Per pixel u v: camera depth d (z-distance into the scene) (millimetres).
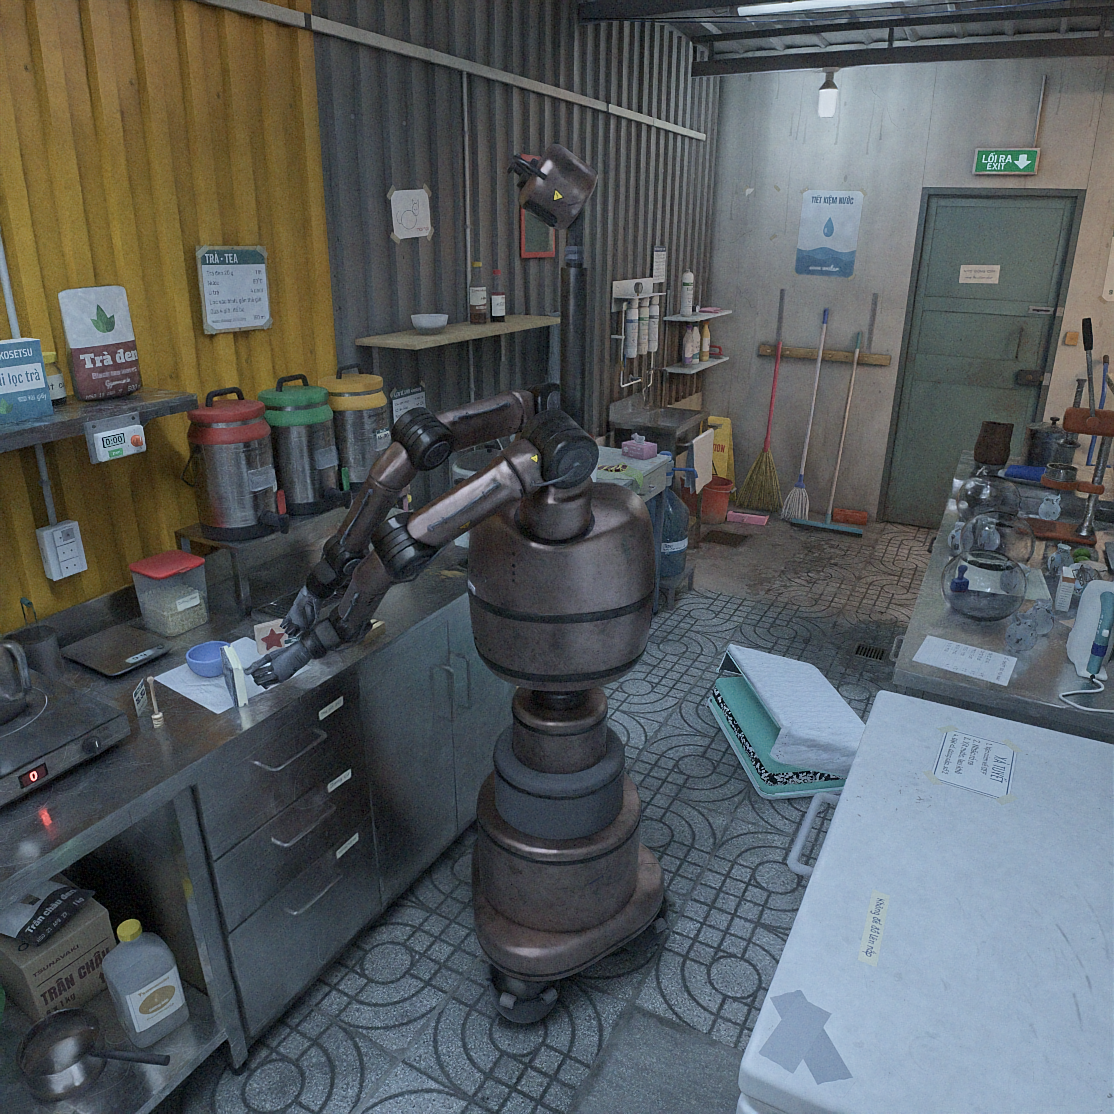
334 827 1889
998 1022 967
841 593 4273
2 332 1682
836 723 2763
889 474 5248
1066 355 4515
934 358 4890
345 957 2095
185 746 1527
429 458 1543
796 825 2584
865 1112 868
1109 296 4323
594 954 1866
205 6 1938
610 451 3820
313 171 2316
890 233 4766
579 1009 1956
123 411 1669
